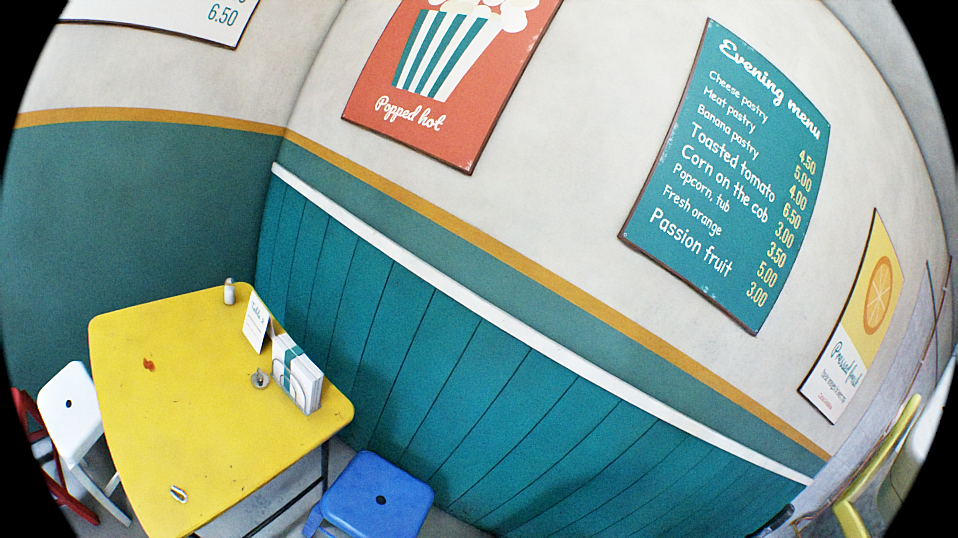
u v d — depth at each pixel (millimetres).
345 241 829
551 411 705
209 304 545
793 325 442
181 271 668
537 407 716
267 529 494
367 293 832
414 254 767
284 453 379
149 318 355
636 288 600
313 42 732
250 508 523
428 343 789
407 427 890
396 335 823
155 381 273
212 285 846
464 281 733
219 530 353
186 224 633
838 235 339
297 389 489
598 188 593
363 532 463
